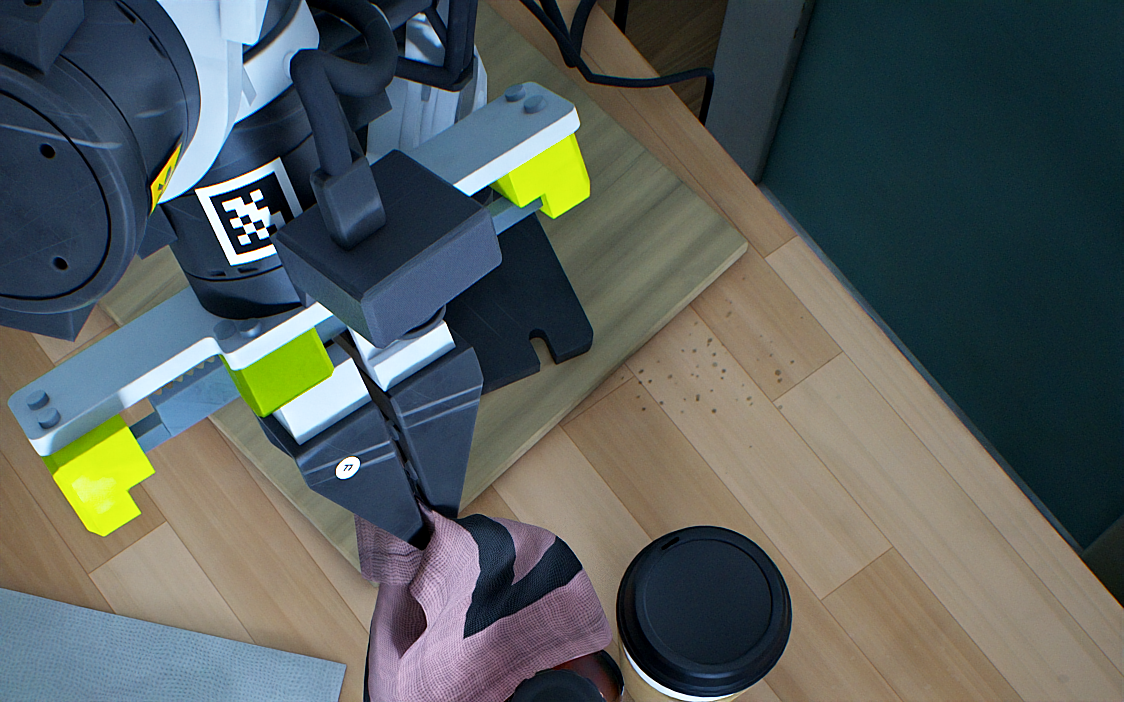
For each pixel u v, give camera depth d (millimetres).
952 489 747
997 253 1414
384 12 414
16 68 300
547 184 447
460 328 747
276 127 382
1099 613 732
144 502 746
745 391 759
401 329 362
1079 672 725
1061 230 1321
